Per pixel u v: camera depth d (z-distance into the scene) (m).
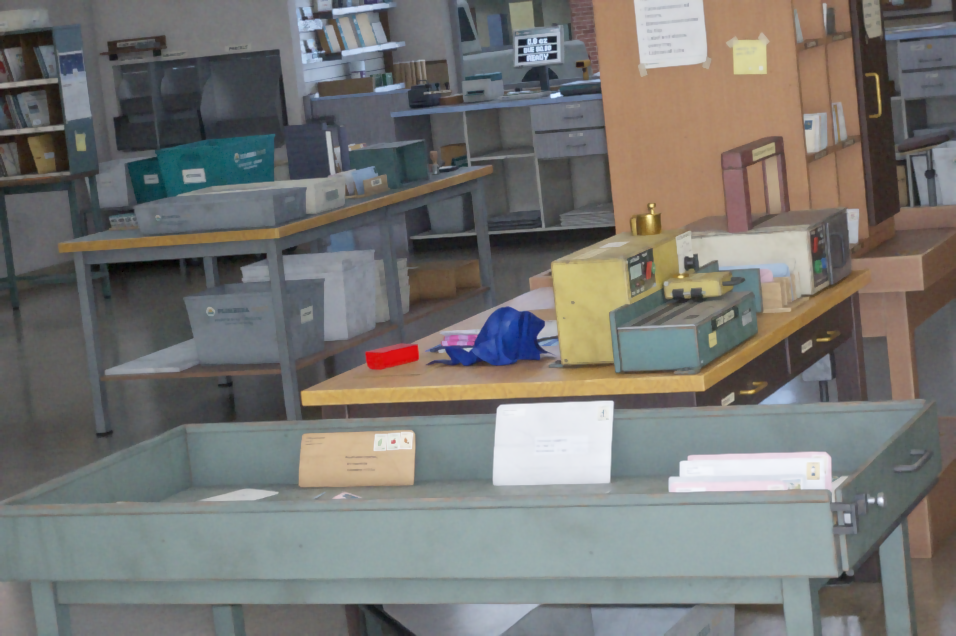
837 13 6.957
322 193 9.894
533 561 3.803
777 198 6.274
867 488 3.746
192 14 16.508
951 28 13.777
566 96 14.907
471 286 11.449
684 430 4.387
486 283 11.442
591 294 5.227
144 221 9.739
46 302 14.957
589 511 3.752
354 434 4.634
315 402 5.362
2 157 14.723
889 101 7.244
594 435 4.430
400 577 3.897
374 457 4.602
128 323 13.485
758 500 3.640
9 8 15.875
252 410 10.138
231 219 9.588
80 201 16.546
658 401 5.096
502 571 3.826
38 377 11.781
